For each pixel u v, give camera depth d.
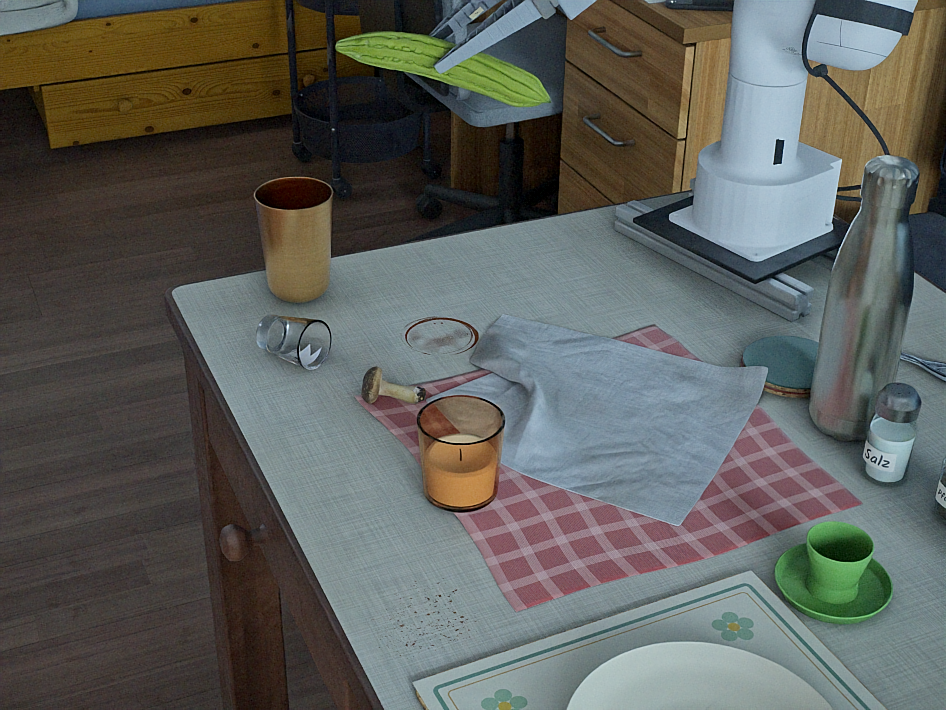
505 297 1.468
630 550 1.122
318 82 3.511
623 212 1.579
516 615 1.057
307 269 1.418
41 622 2.112
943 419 1.287
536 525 1.147
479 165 3.332
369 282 1.491
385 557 1.112
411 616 1.054
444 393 1.308
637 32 2.352
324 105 3.543
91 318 2.874
